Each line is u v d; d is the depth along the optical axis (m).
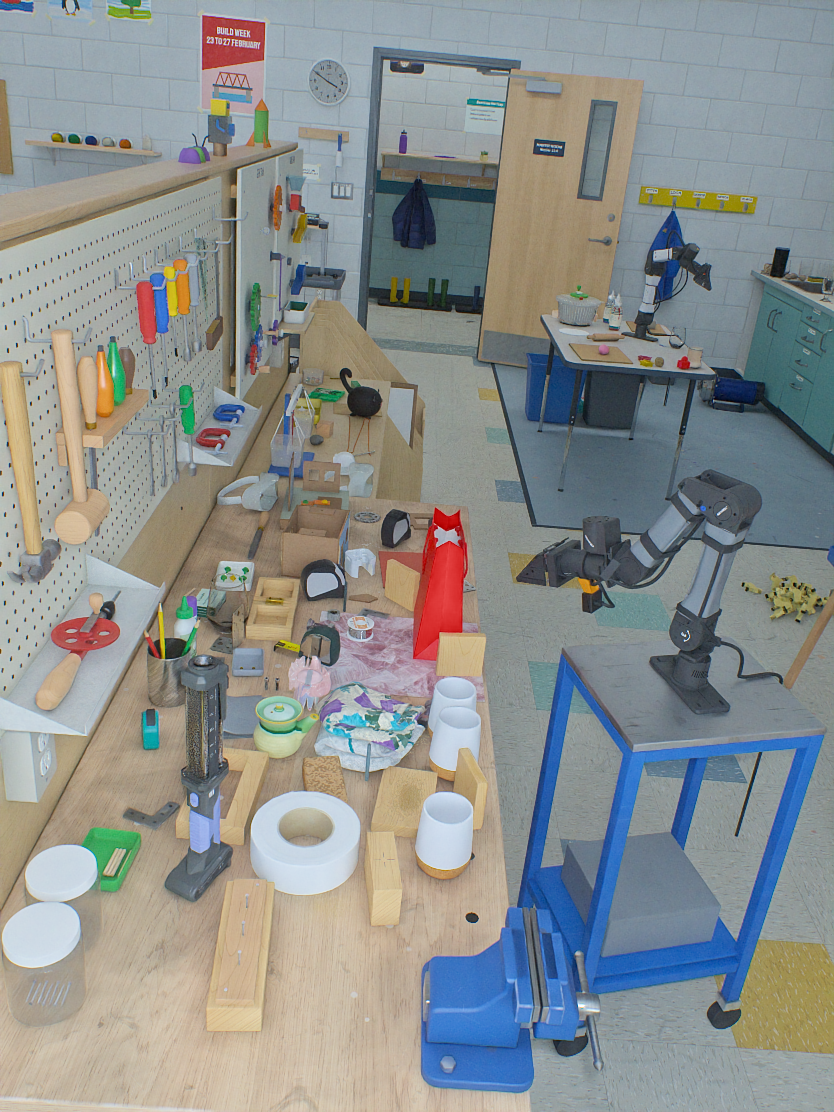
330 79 6.638
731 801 2.788
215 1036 1.111
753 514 1.672
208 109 6.748
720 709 1.753
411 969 1.221
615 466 5.429
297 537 2.141
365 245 7.117
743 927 1.966
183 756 1.568
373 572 2.225
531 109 6.621
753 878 2.506
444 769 1.545
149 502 1.731
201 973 1.188
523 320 7.200
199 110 6.751
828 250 7.112
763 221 7.030
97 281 1.345
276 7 6.479
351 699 1.636
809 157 6.842
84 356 1.217
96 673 1.200
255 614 1.955
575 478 5.189
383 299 9.393
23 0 6.474
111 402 1.292
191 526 2.258
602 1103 1.894
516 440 5.707
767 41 6.535
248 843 1.400
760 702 1.799
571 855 2.079
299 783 1.532
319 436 3.136
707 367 4.772
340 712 1.585
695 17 6.479
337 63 6.595
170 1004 1.145
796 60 6.582
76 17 6.513
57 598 1.287
